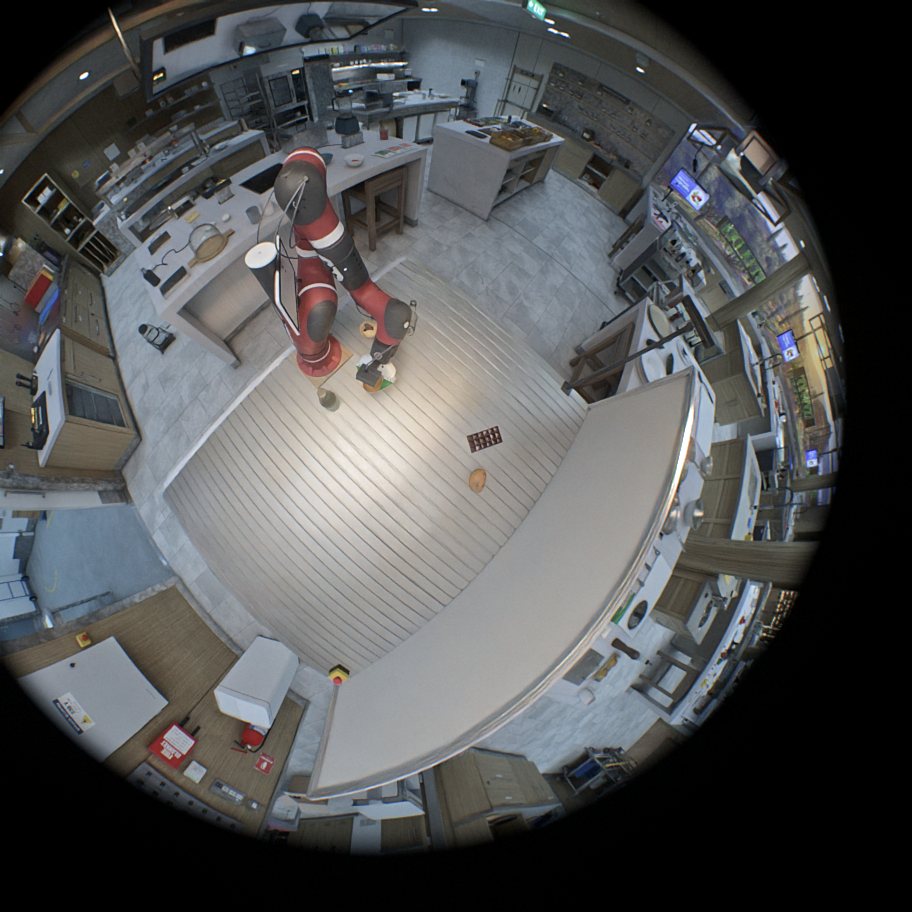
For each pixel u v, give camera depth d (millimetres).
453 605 744
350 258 550
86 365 1382
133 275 2384
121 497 1509
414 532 872
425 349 1086
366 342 1097
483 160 1803
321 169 390
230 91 1883
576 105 1867
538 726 771
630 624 518
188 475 924
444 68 2657
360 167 1368
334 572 834
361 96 3014
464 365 1077
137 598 883
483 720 225
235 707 574
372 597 792
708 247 1604
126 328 2105
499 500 909
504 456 950
